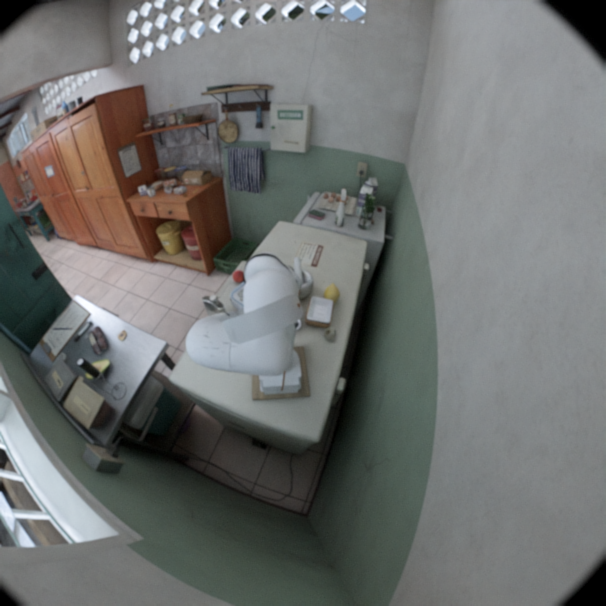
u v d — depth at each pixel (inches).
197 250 85.90
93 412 21.19
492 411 7.79
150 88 49.91
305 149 55.99
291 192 72.98
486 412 8.21
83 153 52.82
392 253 49.03
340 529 19.01
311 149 59.31
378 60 33.06
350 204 61.72
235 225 91.86
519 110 6.21
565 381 4.12
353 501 20.27
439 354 15.76
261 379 25.82
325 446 52.54
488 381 8.93
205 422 55.20
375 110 44.38
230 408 26.78
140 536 8.76
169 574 6.27
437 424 12.40
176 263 90.58
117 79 45.64
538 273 6.65
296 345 32.67
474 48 8.51
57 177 65.68
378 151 53.14
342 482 27.93
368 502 16.66
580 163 3.14
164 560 7.44
